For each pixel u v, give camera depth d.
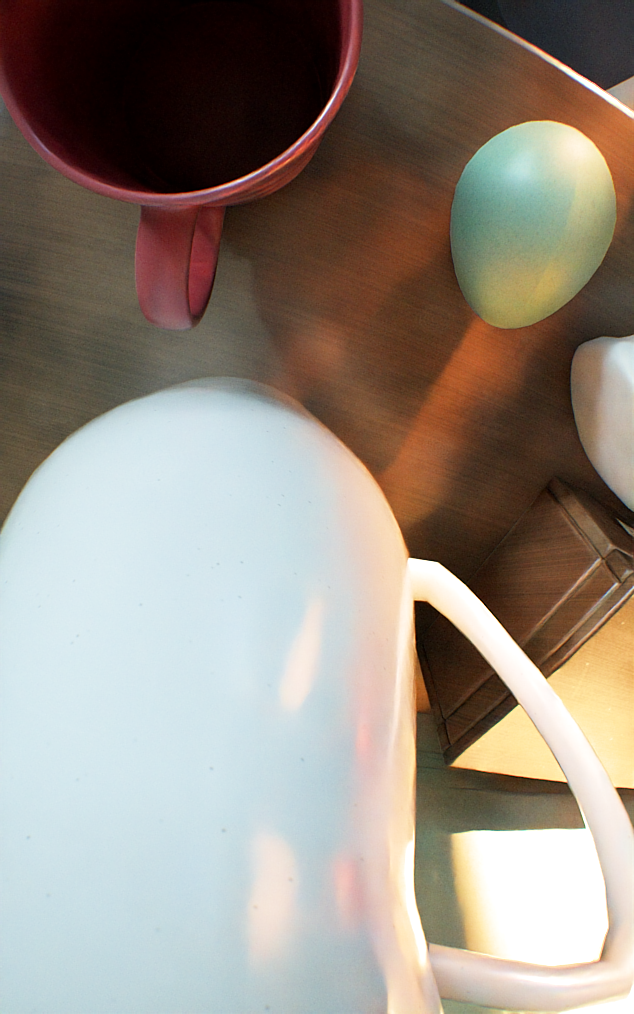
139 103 0.152
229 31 0.139
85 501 0.112
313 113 0.158
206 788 0.069
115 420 0.138
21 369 0.213
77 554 0.099
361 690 0.098
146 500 0.109
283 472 0.127
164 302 0.128
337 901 0.064
